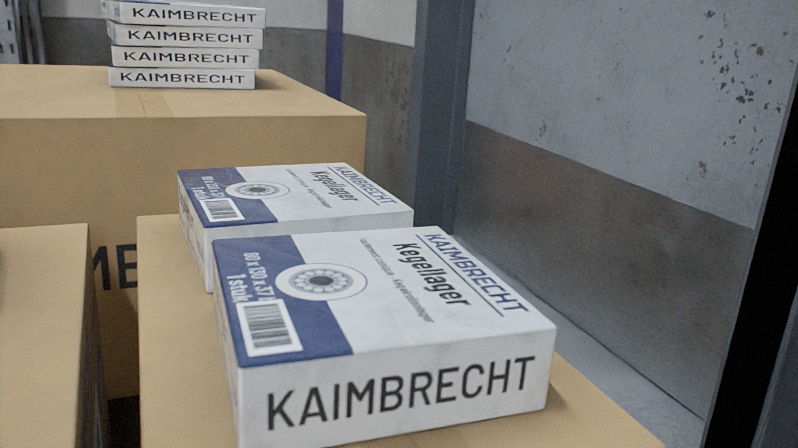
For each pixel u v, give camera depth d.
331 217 0.444
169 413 0.302
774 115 0.784
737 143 0.835
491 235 1.448
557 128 1.193
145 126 0.583
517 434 0.303
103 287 0.615
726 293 0.865
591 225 1.119
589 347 1.110
